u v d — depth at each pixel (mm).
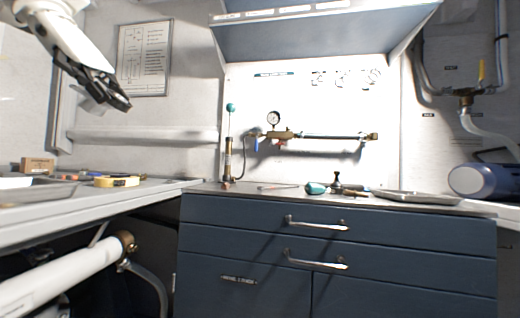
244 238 406
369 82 639
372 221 360
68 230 295
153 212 823
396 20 515
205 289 416
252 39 621
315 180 682
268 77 736
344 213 370
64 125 888
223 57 729
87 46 338
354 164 660
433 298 335
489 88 547
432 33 652
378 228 358
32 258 324
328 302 367
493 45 600
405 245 347
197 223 435
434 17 652
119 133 833
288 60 726
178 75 837
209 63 811
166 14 867
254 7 723
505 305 573
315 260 376
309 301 374
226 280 407
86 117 923
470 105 552
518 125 576
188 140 774
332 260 370
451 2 621
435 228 340
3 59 744
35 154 858
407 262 345
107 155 887
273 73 733
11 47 765
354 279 361
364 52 658
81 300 608
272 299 388
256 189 490
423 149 621
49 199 291
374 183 644
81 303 599
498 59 574
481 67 522
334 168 672
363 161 655
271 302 388
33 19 277
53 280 298
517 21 607
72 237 899
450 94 566
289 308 380
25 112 817
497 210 362
